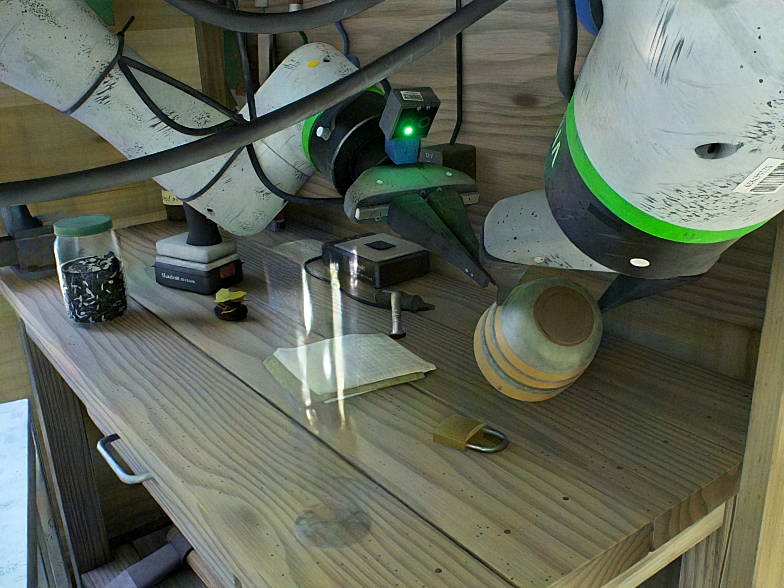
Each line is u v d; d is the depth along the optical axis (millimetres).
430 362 856
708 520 738
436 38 280
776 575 516
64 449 1446
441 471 653
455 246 639
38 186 232
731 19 215
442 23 281
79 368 881
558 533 569
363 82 272
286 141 799
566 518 586
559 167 351
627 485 621
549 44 872
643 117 265
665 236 316
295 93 777
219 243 1099
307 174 839
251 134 259
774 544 500
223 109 762
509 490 623
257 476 656
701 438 689
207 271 1080
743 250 742
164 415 765
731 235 313
